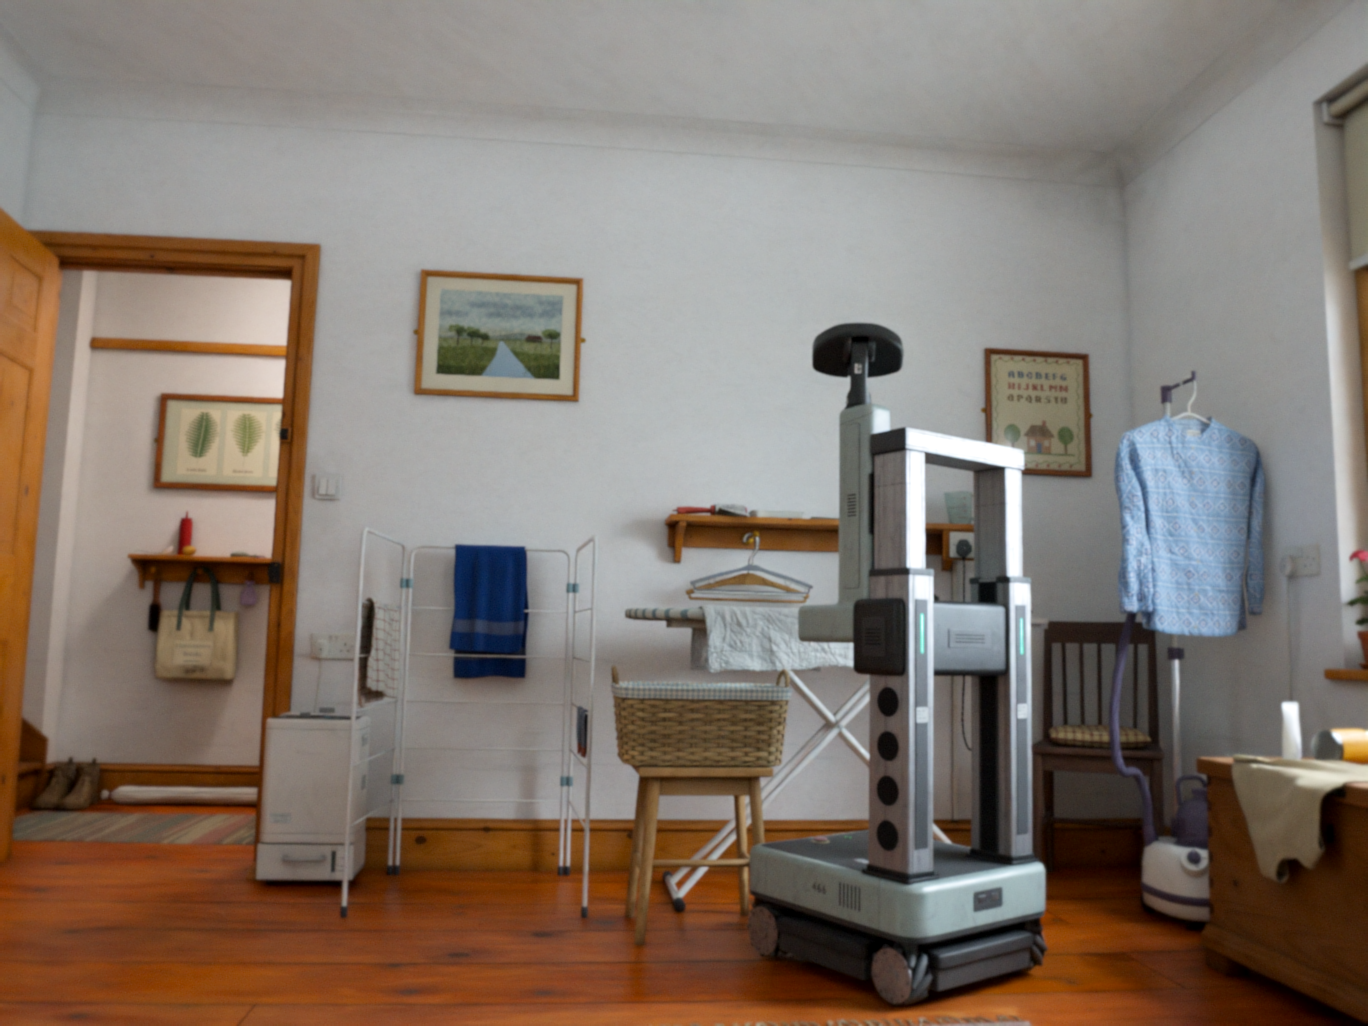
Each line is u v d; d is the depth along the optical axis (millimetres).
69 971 2283
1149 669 3544
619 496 3656
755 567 3536
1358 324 2883
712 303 3772
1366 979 2012
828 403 3779
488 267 3694
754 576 3611
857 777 3641
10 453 3243
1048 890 3315
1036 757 3318
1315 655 2881
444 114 3706
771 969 2462
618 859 3498
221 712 4703
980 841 2504
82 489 4741
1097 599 3813
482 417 3633
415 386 3602
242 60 3404
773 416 3751
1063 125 3726
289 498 3508
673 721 2731
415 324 3643
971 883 2288
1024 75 3405
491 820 3482
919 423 3810
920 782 2267
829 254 3843
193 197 3604
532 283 3699
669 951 2591
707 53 3328
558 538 3616
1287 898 2253
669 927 2813
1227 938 2442
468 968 2414
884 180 3901
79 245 3528
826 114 3700
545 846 3476
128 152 3596
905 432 2348
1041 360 3885
